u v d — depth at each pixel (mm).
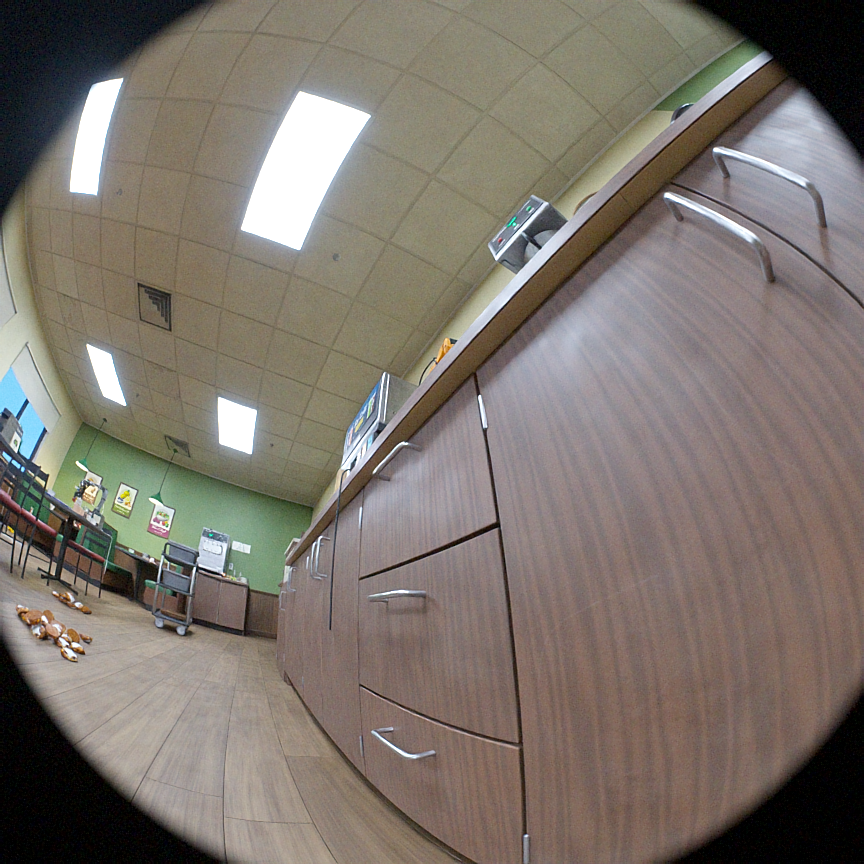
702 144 153
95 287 1415
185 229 1462
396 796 219
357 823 178
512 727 182
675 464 175
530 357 356
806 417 92
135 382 2625
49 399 1770
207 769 182
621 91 876
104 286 1471
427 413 549
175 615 1735
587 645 176
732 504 129
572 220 299
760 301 127
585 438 254
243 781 204
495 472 346
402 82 974
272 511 5165
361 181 1559
